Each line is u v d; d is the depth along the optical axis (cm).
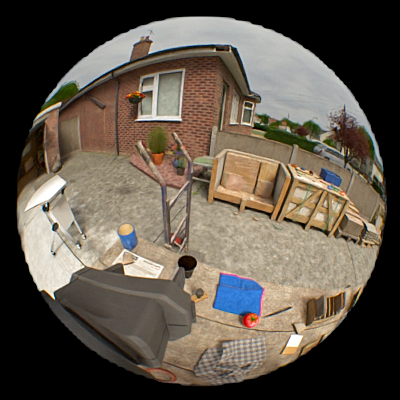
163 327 7.2
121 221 184.6
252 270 140.1
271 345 27.3
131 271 51.7
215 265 144.4
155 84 295.4
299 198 186.9
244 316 37.6
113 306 6.2
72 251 124.8
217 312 41.7
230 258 153.1
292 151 263.0
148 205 222.2
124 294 7.8
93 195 229.9
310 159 254.2
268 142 276.3
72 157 449.6
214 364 21.2
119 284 8.7
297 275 130.6
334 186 170.1
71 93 1059.8
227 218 212.7
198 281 52.4
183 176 307.0
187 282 51.6
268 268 141.8
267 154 289.2
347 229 165.5
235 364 21.6
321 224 183.8
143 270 53.2
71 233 146.9
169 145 372.0
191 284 51.0
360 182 204.3
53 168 303.8
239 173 252.9
